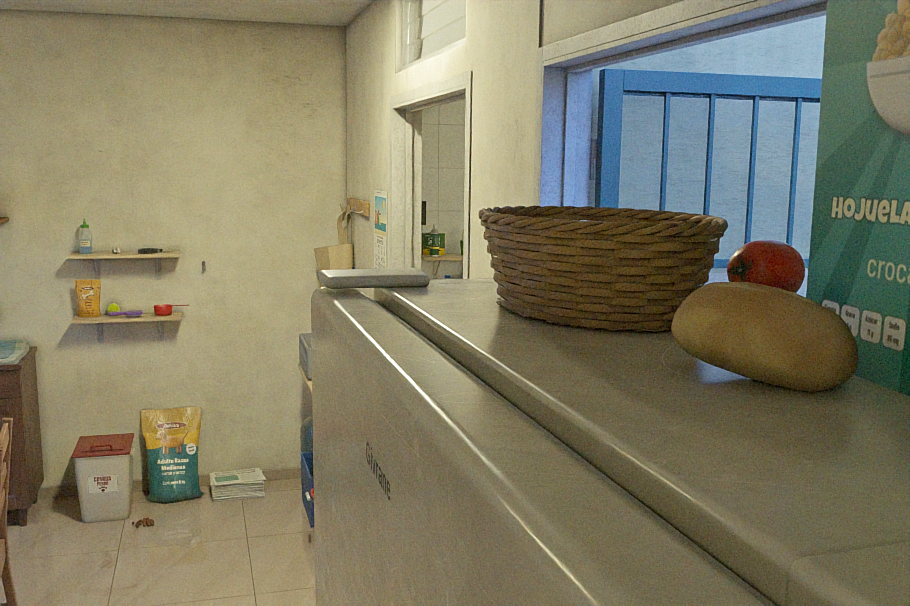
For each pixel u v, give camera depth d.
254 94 4.757
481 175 2.604
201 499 4.804
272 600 3.698
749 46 2.305
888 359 0.472
